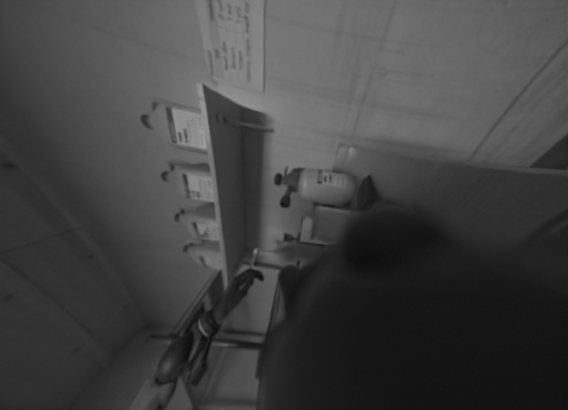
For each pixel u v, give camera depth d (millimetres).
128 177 770
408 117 594
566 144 626
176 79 574
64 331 995
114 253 1033
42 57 583
